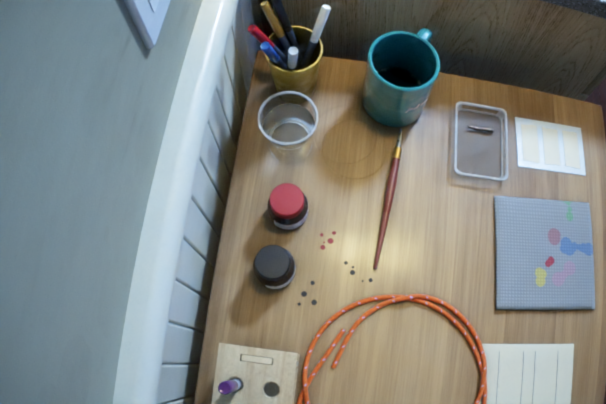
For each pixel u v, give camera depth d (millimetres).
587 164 621
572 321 564
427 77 603
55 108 239
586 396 536
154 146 399
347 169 623
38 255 240
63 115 248
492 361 554
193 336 607
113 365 356
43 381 249
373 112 622
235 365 469
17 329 222
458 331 566
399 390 548
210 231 640
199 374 557
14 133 205
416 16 650
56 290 263
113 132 317
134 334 372
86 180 288
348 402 546
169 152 413
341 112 644
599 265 582
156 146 404
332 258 593
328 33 722
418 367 555
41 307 246
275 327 571
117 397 358
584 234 589
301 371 557
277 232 602
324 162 626
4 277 209
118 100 316
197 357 639
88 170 289
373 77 559
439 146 630
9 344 215
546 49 656
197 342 632
